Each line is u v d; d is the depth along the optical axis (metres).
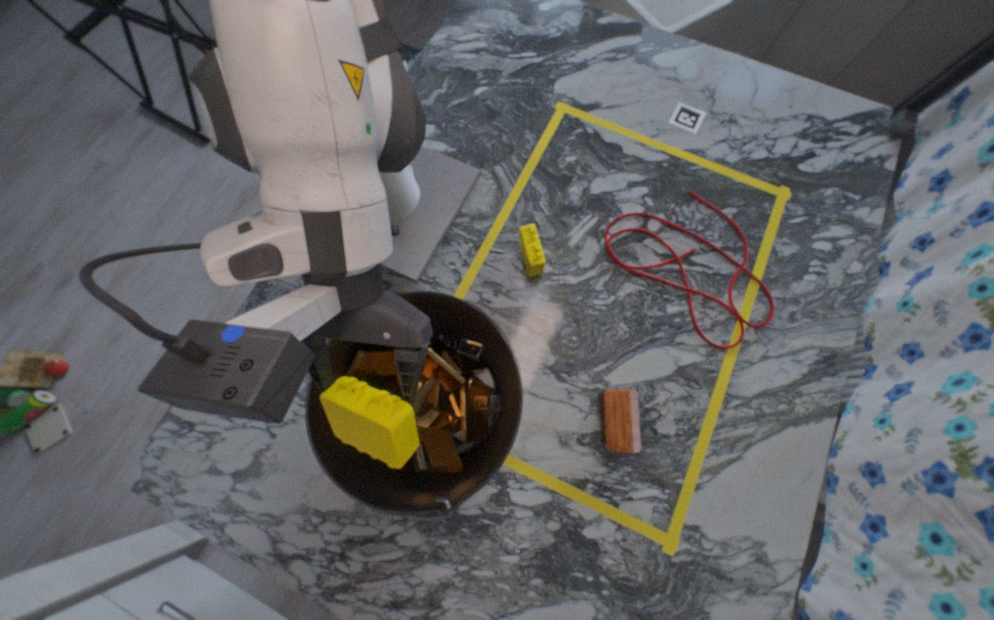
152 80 1.974
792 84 0.969
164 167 1.825
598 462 0.720
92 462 1.456
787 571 0.669
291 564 0.675
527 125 0.937
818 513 1.246
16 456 1.464
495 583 0.666
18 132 1.886
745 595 0.659
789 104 0.951
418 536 0.687
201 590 1.180
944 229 0.711
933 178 0.796
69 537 1.385
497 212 0.870
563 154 0.913
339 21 0.209
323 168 0.231
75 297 1.643
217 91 0.233
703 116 0.942
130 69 1.995
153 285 1.657
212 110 0.239
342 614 0.654
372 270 0.296
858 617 0.559
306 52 0.200
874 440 0.653
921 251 0.743
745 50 1.400
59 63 2.008
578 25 1.027
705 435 0.733
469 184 0.870
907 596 0.525
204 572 1.252
